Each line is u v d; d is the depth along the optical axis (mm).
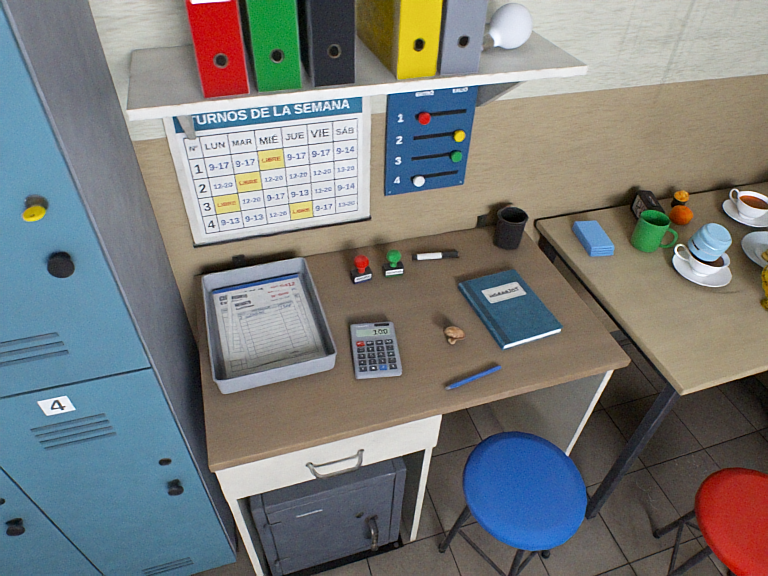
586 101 1351
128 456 1011
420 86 894
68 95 671
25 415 859
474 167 1386
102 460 996
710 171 1677
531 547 1172
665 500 1705
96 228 696
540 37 1073
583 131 1414
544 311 1258
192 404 1223
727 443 1865
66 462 968
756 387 2000
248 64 921
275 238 1349
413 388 1107
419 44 857
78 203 649
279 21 772
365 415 1055
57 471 978
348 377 1123
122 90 1008
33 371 803
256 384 1087
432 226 1481
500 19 963
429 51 871
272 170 1202
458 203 1453
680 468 1790
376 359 1143
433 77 899
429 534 1610
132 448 998
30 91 551
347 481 1261
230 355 1134
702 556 1266
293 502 1227
